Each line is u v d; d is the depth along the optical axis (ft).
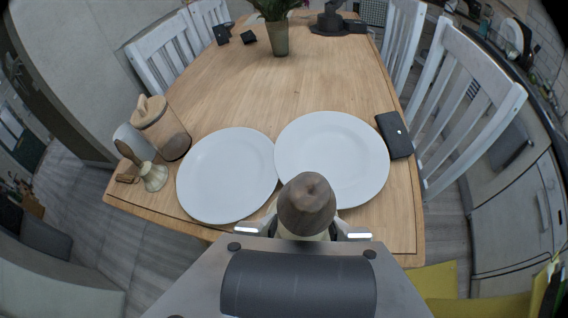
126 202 1.378
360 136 1.277
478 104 0.996
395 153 1.188
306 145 1.346
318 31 2.485
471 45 0.857
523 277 0.725
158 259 3.457
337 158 1.269
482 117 2.194
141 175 1.264
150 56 1.900
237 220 1.110
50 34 0.914
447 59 1.290
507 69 1.221
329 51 2.131
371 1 4.511
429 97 1.805
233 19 6.375
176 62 2.396
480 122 2.356
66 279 1.703
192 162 1.409
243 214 1.123
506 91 0.615
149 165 1.296
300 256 0.173
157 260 3.446
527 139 1.035
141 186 1.429
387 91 1.621
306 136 1.361
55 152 7.363
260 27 2.949
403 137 1.197
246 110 1.694
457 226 2.855
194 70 2.348
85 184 5.046
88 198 4.666
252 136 1.442
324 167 1.247
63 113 1.900
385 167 1.110
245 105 1.734
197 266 0.202
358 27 2.351
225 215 1.144
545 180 0.686
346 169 1.215
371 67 1.864
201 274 0.188
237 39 2.742
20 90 1.636
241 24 3.250
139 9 2.585
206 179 1.336
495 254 1.609
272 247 0.261
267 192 1.178
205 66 2.349
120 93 2.862
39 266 1.250
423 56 4.896
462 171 1.337
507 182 1.612
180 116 1.820
